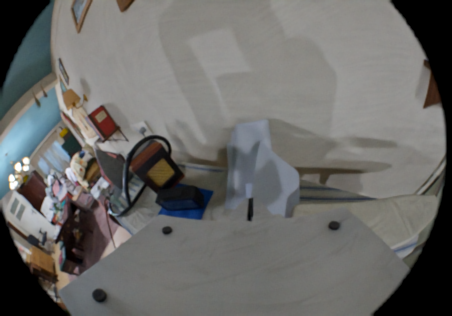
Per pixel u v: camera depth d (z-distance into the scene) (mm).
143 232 59
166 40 265
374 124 196
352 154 292
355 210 117
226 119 407
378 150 226
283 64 230
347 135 266
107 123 679
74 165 1342
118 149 1173
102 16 191
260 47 222
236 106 360
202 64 298
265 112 339
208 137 499
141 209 396
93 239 1175
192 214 334
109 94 532
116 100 547
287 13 143
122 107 572
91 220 1516
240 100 341
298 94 265
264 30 190
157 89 409
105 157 460
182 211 350
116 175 510
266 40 205
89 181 1576
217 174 418
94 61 378
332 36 134
